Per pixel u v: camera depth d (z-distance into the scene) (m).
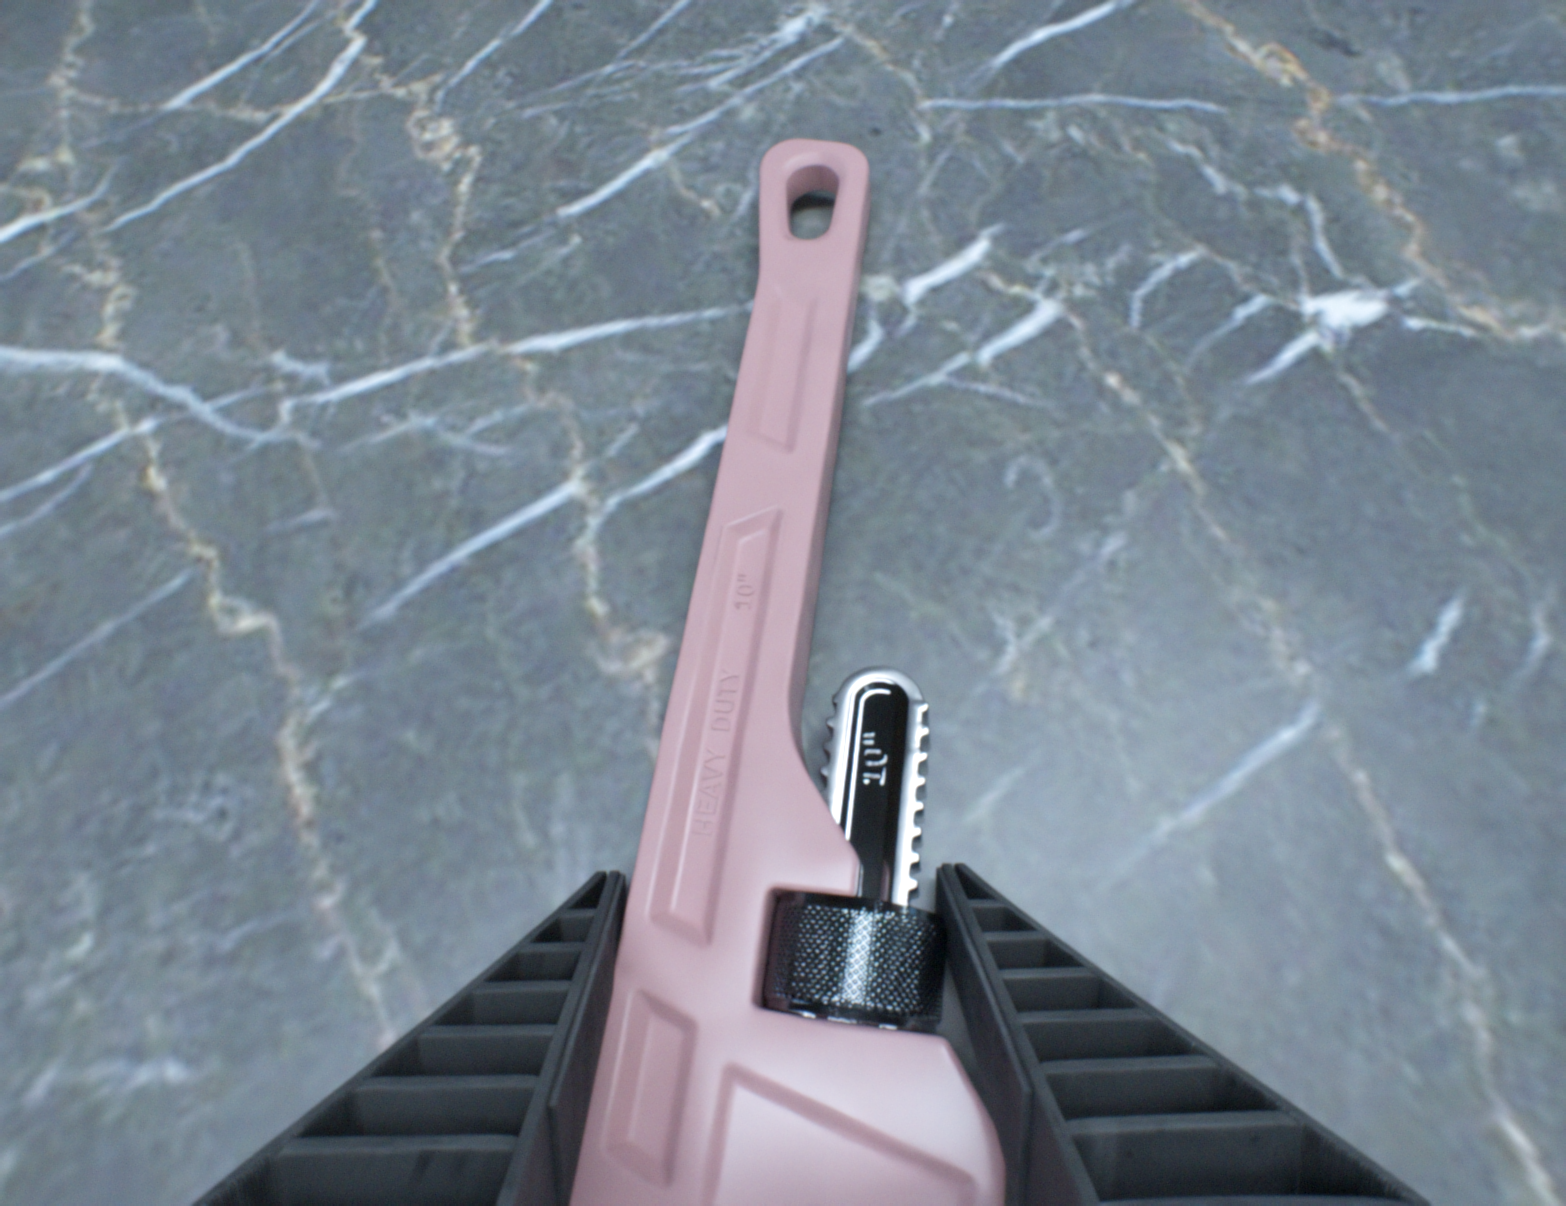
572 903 0.160
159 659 0.206
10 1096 0.172
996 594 0.204
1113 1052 0.129
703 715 0.178
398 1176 0.106
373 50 0.286
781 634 0.180
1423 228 0.242
